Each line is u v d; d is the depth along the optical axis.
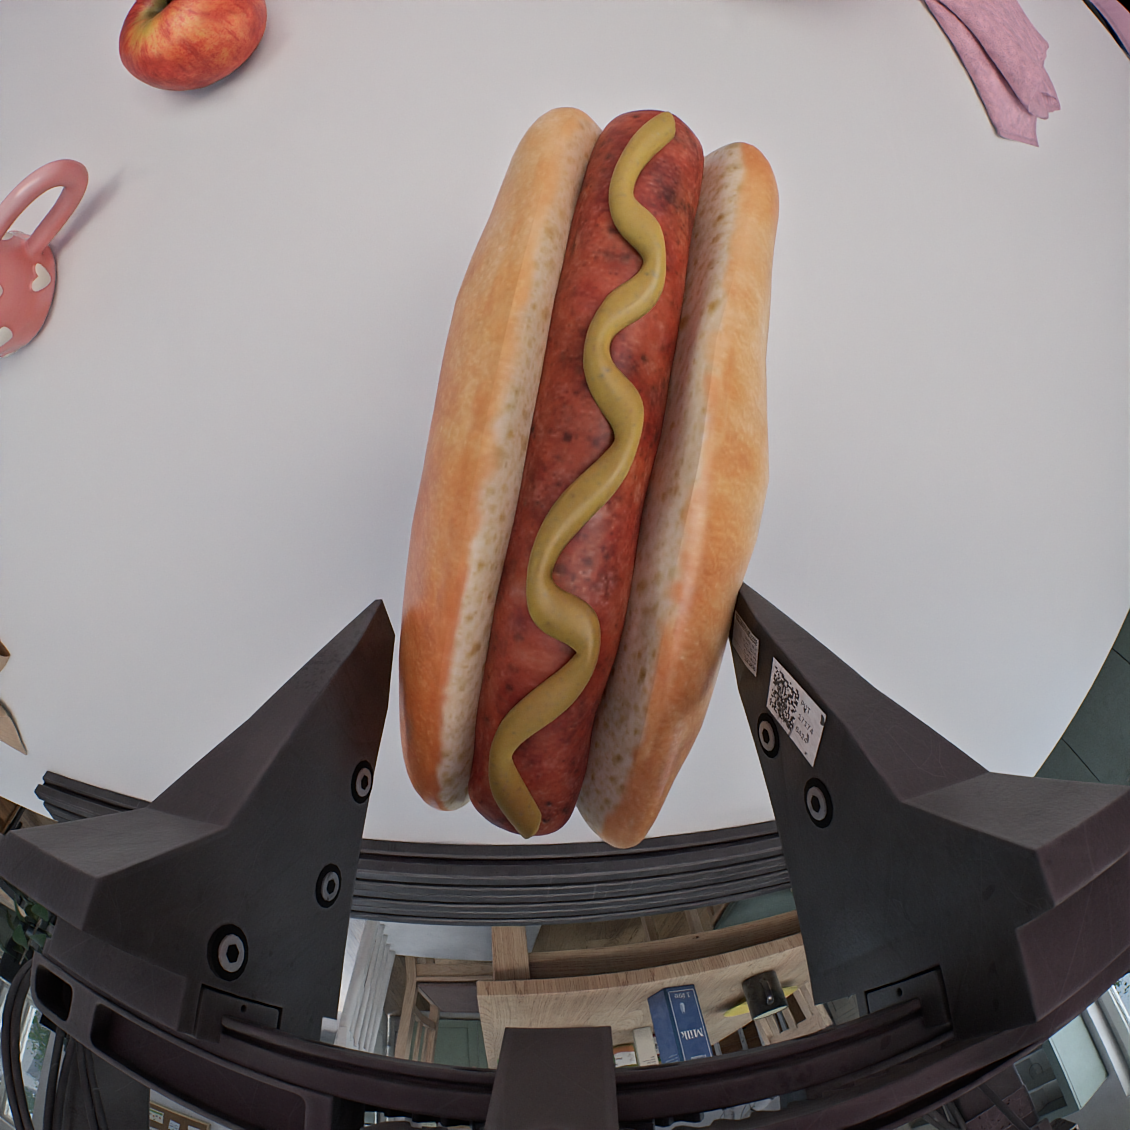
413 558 0.092
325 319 0.177
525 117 0.144
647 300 0.068
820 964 0.060
